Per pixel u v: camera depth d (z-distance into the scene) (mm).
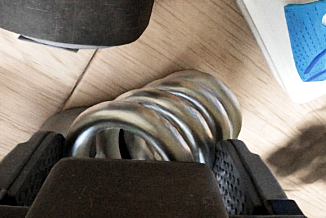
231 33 154
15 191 80
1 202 75
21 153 97
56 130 165
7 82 171
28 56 161
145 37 155
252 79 172
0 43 156
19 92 176
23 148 101
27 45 157
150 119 100
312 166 221
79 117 112
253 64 166
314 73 120
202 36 155
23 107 183
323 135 201
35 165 93
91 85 174
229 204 105
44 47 158
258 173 95
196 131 115
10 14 82
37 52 160
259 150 210
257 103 183
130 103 105
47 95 178
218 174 122
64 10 82
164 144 98
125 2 89
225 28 153
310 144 206
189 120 115
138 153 153
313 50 107
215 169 126
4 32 152
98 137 135
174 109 115
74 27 86
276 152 210
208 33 154
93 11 85
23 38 93
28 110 185
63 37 87
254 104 184
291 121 193
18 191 81
